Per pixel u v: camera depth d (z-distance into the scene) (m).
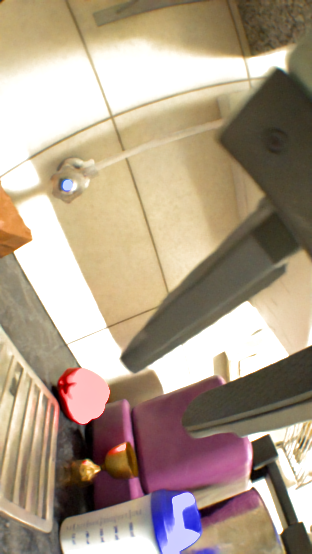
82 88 0.262
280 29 0.162
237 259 0.068
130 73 0.257
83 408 0.377
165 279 0.447
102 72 0.252
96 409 0.387
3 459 0.211
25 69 0.234
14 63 0.225
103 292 0.448
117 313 0.476
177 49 0.238
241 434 0.112
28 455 0.267
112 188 0.349
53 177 0.260
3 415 0.250
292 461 0.833
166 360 0.559
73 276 0.423
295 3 0.118
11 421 0.243
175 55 0.244
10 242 0.293
